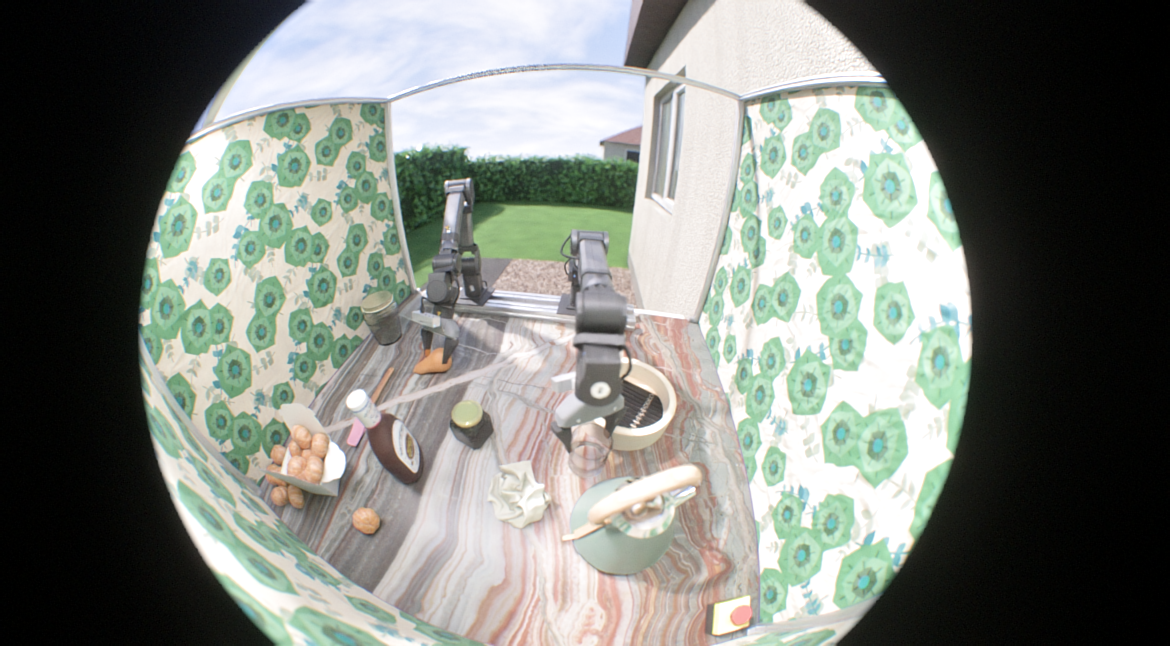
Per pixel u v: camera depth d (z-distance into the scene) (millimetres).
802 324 378
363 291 802
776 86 271
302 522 310
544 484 498
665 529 299
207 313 213
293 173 379
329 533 320
